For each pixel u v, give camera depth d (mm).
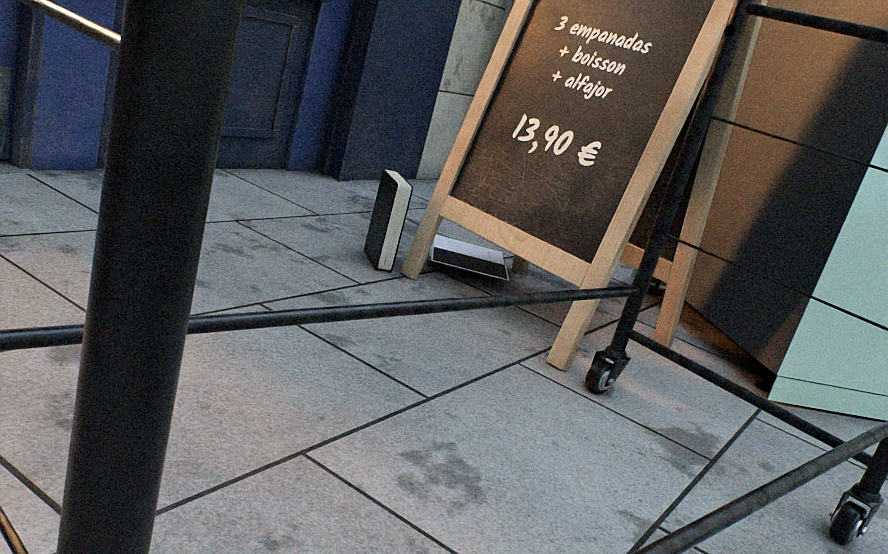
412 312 1059
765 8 1283
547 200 1658
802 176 1740
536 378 1510
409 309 1052
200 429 1045
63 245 1495
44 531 801
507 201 1721
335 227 2096
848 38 1678
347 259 1873
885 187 1581
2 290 1260
